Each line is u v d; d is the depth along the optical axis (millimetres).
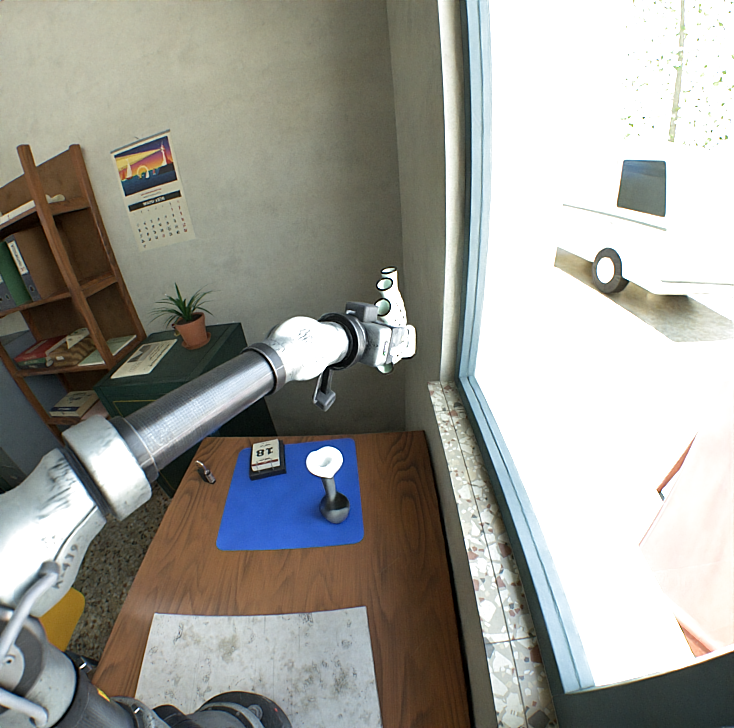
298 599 527
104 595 1087
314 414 1791
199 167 1070
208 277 1343
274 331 275
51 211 888
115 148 997
